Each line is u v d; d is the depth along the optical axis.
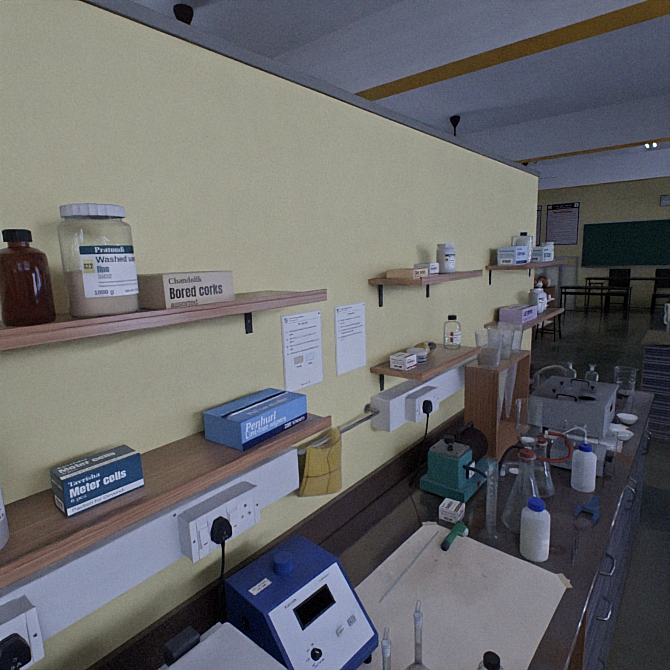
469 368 1.840
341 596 0.949
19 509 0.706
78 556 0.749
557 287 12.197
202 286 0.808
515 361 1.925
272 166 1.102
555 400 2.077
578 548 1.283
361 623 0.936
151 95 0.853
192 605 1.002
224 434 0.915
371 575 1.203
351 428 1.354
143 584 0.926
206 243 0.975
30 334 0.559
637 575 2.389
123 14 0.793
